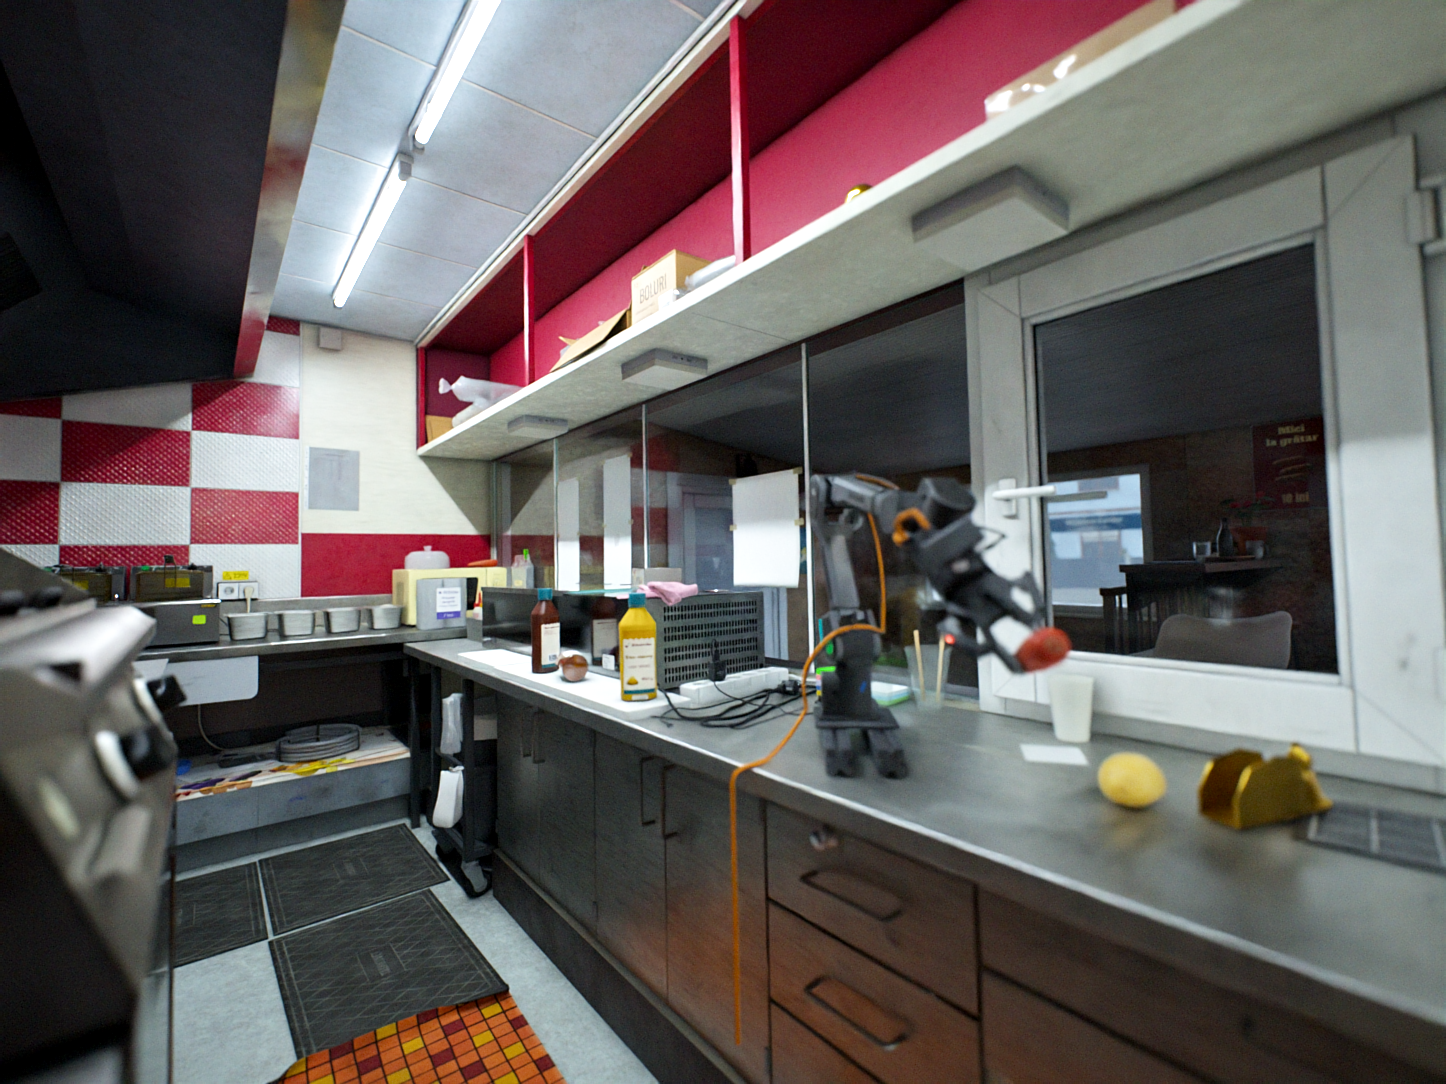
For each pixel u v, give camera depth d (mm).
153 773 628
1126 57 790
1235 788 796
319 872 2320
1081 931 724
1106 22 1166
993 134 923
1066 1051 736
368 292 2805
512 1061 1417
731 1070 1196
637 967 1458
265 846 2517
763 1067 1130
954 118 1402
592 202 2148
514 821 2039
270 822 2476
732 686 1518
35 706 414
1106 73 807
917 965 889
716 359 1908
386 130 1774
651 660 1412
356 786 2663
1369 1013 470
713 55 1499
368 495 3272
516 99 1666
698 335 1703
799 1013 1063
